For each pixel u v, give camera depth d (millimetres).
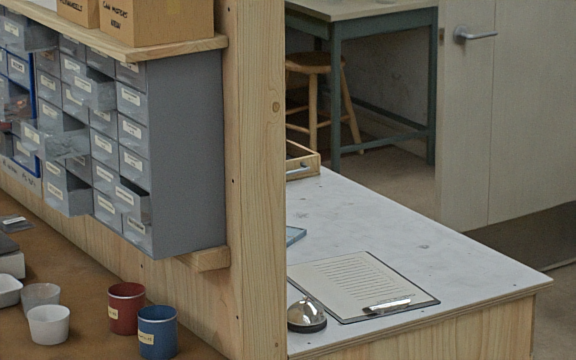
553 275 5497
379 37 6960
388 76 6955
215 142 2651
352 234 3401
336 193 3662
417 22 6449
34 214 3535
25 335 2895
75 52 2801
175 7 2521
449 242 3349
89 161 2941
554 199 5433
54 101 2944
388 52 6920
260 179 2669
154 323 2765
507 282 3130
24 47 2837
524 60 5156
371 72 7068
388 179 6531
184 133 2612
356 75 7182
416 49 6729
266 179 2676
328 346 2860
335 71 6280
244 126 2620
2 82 3152
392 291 3081
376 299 3043
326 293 3074
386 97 7000
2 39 3137
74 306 3027
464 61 4993
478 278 3152
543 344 4940
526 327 3157
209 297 2825
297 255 3283
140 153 2628
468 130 5087
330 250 3310
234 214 2679
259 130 2639
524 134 5252
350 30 6271
